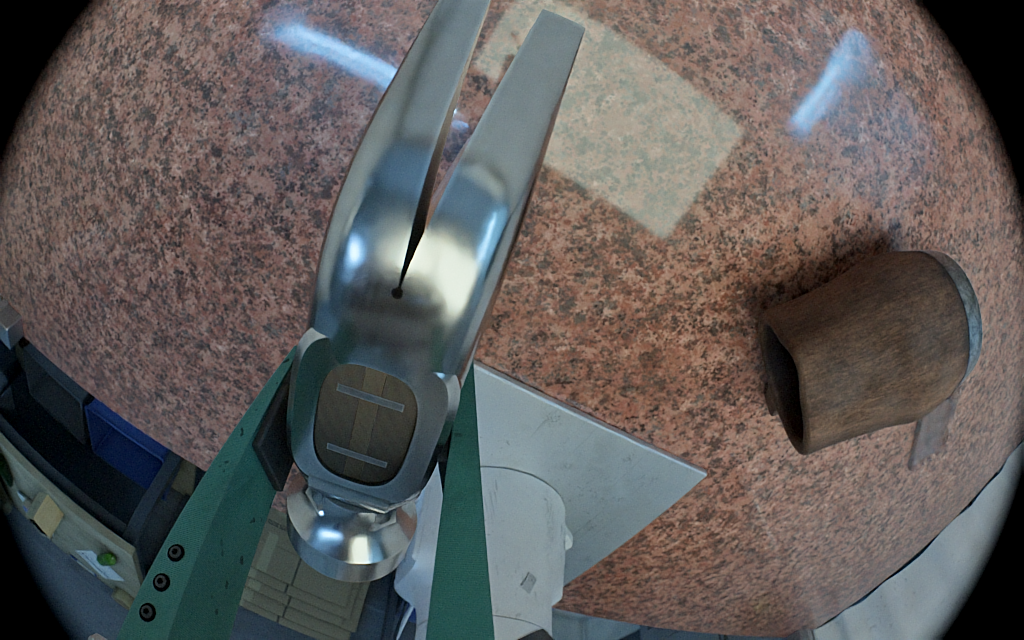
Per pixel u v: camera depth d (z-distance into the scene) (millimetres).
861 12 209
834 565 572
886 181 278
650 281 336
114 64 238
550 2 240
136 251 328
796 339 255
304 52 255
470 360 75
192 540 61
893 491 478
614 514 456
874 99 245
